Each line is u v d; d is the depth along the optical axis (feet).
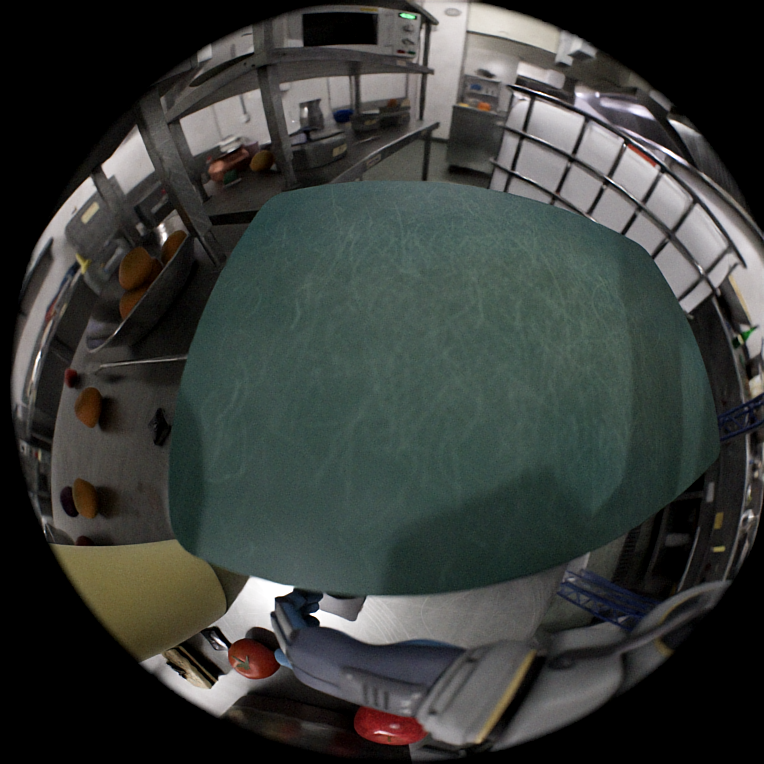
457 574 0.252
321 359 0.359
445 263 0.441
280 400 0.334
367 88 4.246
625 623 1.638
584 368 0.369
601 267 0.492
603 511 0.274
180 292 0.926
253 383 0.342
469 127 4.788
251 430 0.316
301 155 1.285
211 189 1.519
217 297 0.408
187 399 0.326
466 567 0.256
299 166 1.384
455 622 0.482
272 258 0.445
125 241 0.874
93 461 0.528
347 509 0.284
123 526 0.452
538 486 0.297
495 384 0.352
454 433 0.325
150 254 0.957
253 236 0.483
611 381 0.361
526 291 0.425
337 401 0.337
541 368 0.365
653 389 0.359
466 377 0.355
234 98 2.669
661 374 0.375
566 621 2.118
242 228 1.108
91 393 0.556
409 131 2.043
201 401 0.327
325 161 1.427
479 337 0.381
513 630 0.449
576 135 1.303
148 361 0.654
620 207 1.658
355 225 0.485
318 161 1.395
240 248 0.466
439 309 0.398
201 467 0.287
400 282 0.418
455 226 0.493
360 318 0.387
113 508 0.471
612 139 1.027
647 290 0.490
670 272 1.603
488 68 5.077
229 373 0.347
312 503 0.284
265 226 0.498
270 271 0.430
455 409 0.337
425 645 0.202
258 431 0.316
